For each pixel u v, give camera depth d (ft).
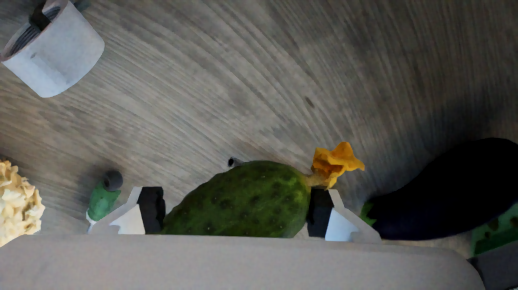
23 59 0.519
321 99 0.823
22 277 0.390
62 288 0.362
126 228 0.493
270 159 1.139
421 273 0.250
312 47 0.656
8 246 0.437
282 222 0.397
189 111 0.953
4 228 1.110
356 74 0.698
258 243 0.339
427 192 0.908
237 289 0.305
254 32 0.653
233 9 0.600
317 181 0.392
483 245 1.482
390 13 0.479
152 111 0.962
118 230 0.449
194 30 0.674
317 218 0.413
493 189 0.645
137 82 0.853
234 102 0.897
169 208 1.525
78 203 1.499
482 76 0.505
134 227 0.506
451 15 0.396
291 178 0.390
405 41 0.535
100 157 1.188
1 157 1.171
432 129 0.796
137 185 1.357
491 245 1.421
